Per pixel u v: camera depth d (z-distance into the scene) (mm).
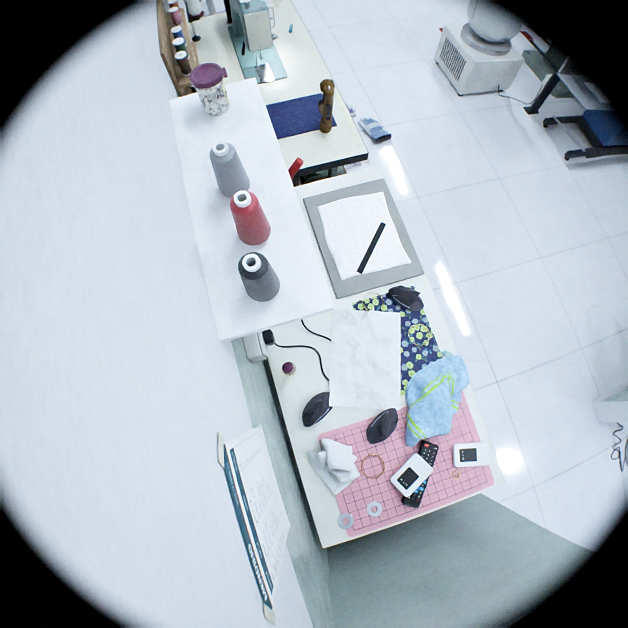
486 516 960
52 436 137
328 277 1016
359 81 2239
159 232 384
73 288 188
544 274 1869
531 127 2152
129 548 161
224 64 1304
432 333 970
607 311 1812
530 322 1797
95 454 164
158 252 362
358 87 2223
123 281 259
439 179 2026
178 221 486
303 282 547
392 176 2030
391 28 2410
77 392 166
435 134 2117
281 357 956
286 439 975
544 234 1935
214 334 507
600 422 1635
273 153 611
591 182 2042
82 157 234
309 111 1226
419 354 955
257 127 627
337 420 912
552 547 670
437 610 616
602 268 1881
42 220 171
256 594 315
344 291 992
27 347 138
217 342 510
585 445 1624
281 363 951
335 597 786
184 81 767
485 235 1930
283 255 559
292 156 1174
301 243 564
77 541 127
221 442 375
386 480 870
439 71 2278
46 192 180
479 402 1692
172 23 839
